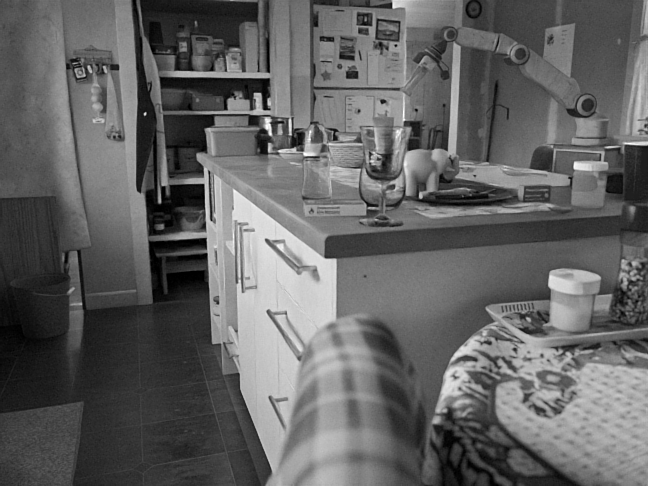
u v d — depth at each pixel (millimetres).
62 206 3107
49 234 3005
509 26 4556
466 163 1846
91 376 2455
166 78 3680
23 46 2916
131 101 3107
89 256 3224
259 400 1672
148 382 2400
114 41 3039
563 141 4073
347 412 342
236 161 2154
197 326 3019
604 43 3664
